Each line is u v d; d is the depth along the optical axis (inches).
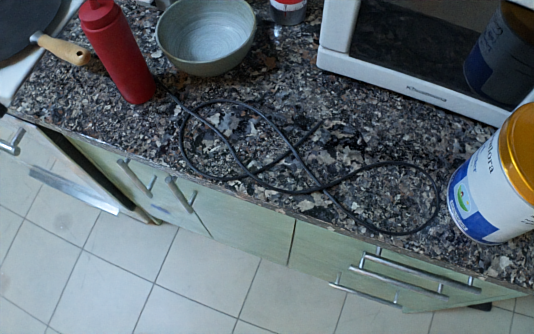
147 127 21.03
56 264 52.19
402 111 20.97
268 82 22.00
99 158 31.34
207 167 19.90
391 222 18.37
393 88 20.42
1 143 26.90
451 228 18.10
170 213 41.77
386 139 20.26
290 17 23.01
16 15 25.07
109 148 21.11
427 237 17.98
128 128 21.06
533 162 12.69
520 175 12.49
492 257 17.36
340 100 21.35
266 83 21.97
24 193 57.09
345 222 18.47
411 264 25.47
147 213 48.80
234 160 20.02
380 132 20.45
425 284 29.40
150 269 51.79
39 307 49.51
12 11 25.33
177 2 21.37
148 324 48.64
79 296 50.24
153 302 49.89
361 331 47.51
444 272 24.45
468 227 17.31
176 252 52.73
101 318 48.97
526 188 12.43
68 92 22.36
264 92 21.71
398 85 20.02
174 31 22.27
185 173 19.85
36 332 47.97
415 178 19.28
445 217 18.35
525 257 17.23
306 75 22.13
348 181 19.34
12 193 57.15
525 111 13.63
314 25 23.80
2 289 50.54
